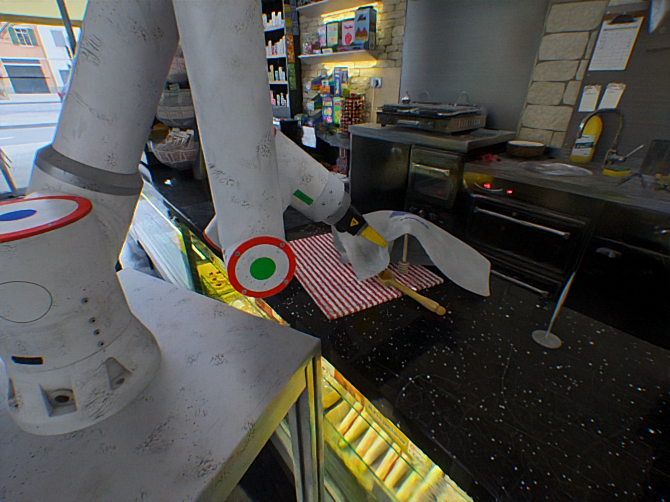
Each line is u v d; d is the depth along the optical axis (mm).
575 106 1747
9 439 328
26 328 292
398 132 2027
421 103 2303
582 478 319
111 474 298
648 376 428
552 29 1736
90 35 345
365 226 552
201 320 490
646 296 1317
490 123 2124
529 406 389
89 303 319
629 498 303
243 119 305
